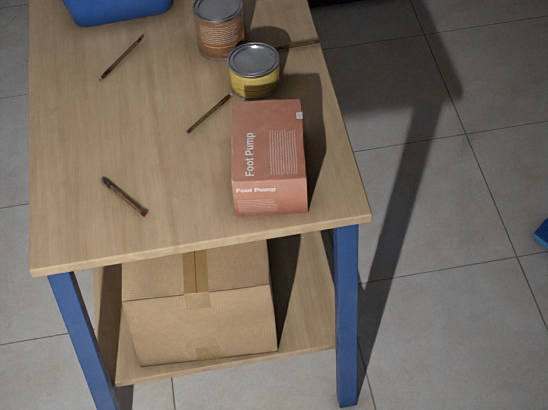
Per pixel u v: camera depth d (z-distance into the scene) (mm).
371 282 2485
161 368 2112
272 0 2147
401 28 3131
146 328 2010
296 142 1735
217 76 1993
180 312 1981
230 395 2291
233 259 1992
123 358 2133
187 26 2102
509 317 2397
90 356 1936
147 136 1889
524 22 3123
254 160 1710
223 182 1802
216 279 1961
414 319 2406
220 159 1840
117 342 2160
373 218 2622
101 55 2052
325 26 3154
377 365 2326
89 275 2539
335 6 3219
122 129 1904
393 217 2621
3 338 2423
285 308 2199
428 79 2968
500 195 2654
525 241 2547
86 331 1875
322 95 1942
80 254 1706
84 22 2098
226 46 1999
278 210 1738
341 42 3099
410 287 2469
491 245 2544
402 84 2959
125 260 1711
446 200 2651
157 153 1858
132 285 1961
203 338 2057
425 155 2763
